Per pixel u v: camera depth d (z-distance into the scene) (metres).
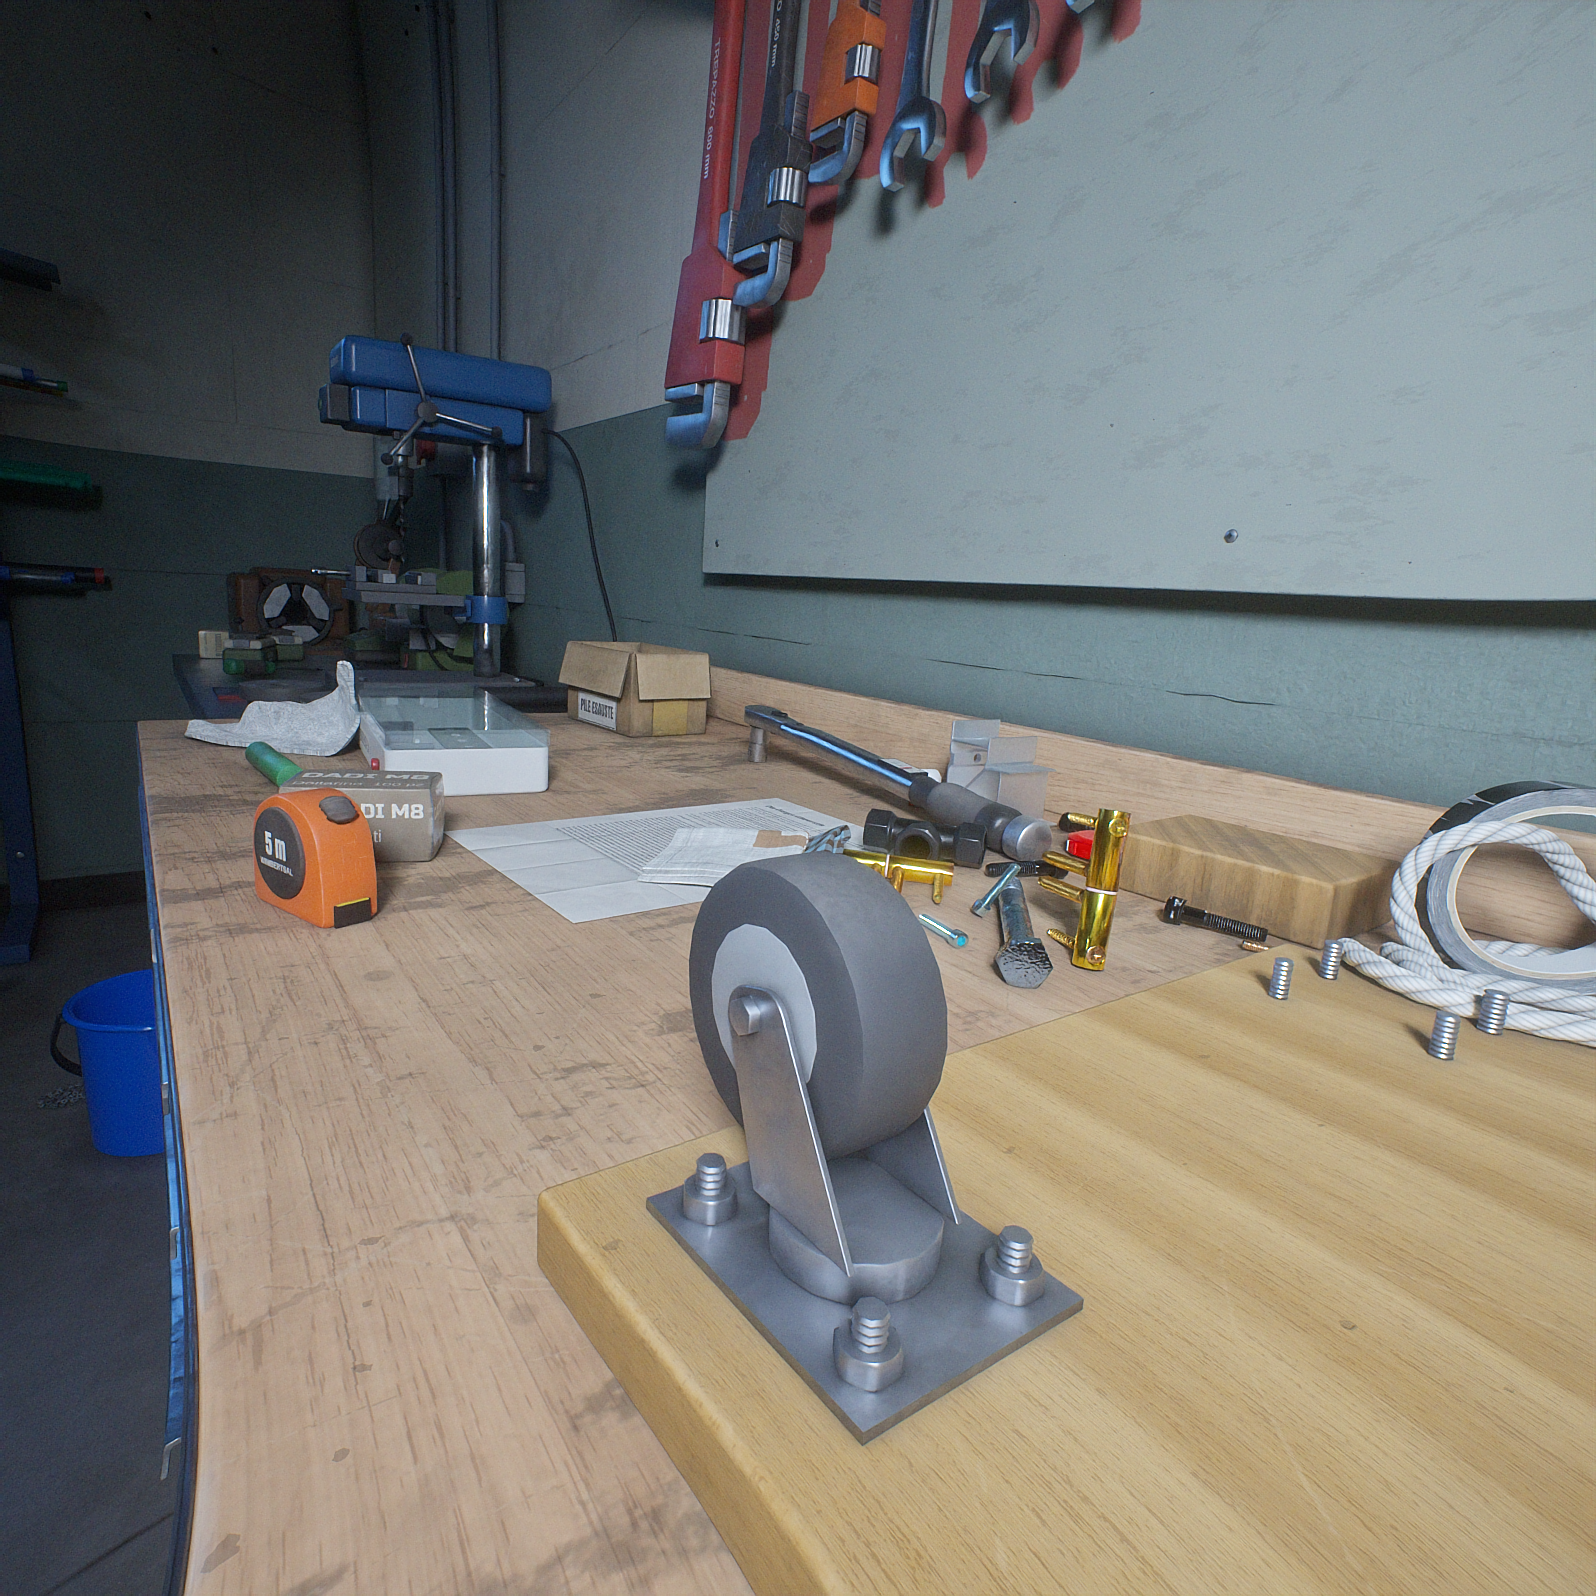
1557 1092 0.350
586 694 1.219
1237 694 0.750
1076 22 0.799
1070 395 0.820
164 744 0.937
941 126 0.854
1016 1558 0.168
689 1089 0.358
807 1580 0.167
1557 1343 0.235
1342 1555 0.179
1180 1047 0.363
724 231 1.145
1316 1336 0.223
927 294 0.954
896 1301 0.220
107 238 2.678
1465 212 0.591
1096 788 0.824
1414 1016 0.405
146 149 2.693
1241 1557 0.175
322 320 2.966
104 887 2.956
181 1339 0.783
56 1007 2.305
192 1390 0.224
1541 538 0.561
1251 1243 0.253
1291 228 0.664
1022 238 0.852
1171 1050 0.361
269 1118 0.324
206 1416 0.216
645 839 0.694
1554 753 0.590
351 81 2.896
